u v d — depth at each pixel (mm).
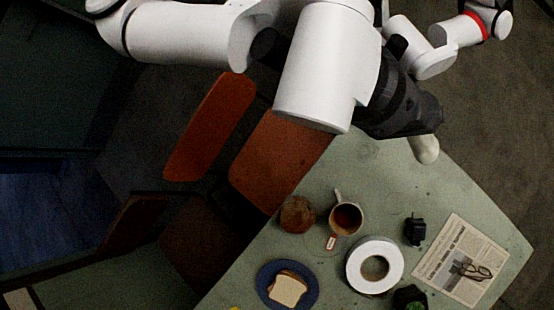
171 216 1692
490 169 1232
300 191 746
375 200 698
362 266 702
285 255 754
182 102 1676
